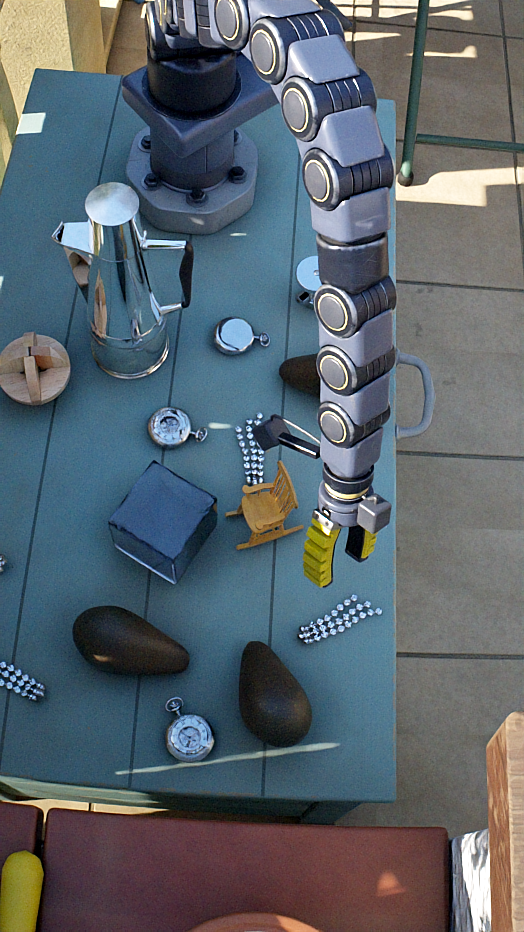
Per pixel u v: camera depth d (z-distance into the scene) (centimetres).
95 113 136.5
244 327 119.0
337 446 87.8
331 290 82.2
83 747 90.4
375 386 86.1
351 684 98.0
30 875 46.2
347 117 78.6
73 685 93.8
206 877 49.2
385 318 84.4
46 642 95.8
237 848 50.4
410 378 179.4
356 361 83.5
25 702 91.9
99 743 90.8
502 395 179.8
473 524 164.8
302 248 128.4
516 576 160.4
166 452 110.0
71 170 130.4
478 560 161.2
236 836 50.8
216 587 102.0
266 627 100.3
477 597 157.5
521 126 218.4
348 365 83.6
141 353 110.6
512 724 31.7
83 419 110.8
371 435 88.8
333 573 104.7
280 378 117.4
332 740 94.4
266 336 120.4
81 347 115.9
